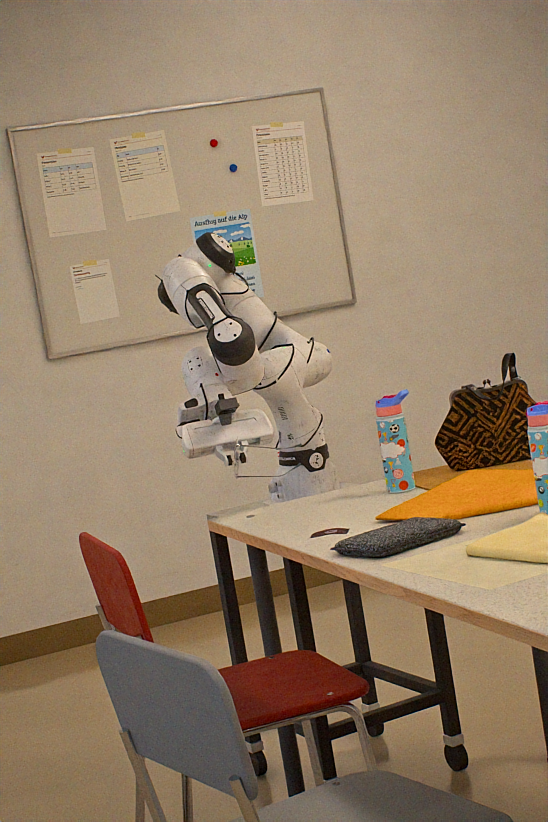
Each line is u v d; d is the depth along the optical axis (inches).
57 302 217.94
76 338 219.13
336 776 141.07
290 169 229.56
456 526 112.30
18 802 159.29
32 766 170.34
